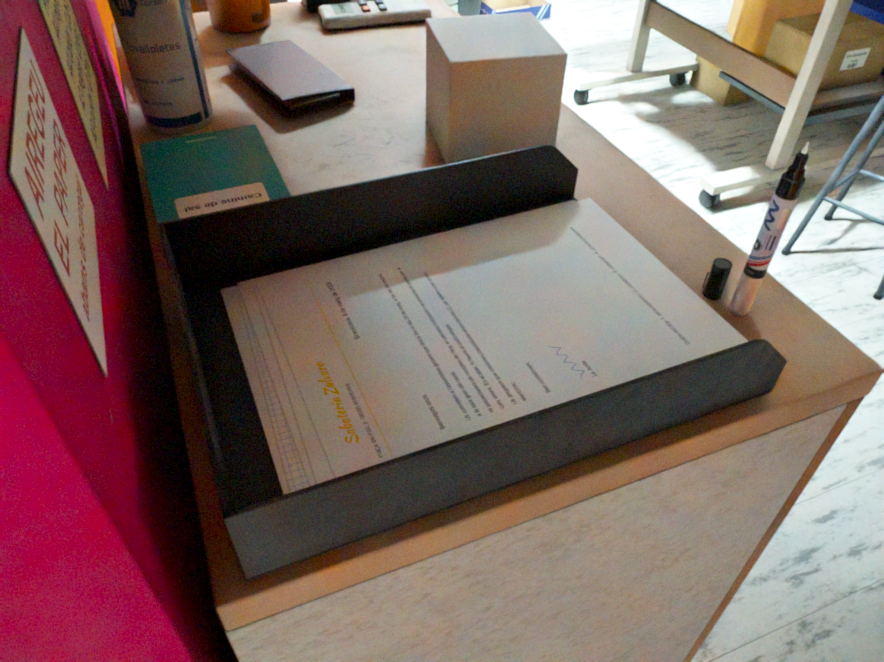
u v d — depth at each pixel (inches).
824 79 86.45
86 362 11.21
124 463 12.05
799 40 86.10
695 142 101.61
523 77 24.32
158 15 24.87
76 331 11.09
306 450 16.02
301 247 21.29
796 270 79.65
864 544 54.28
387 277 20.64
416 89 31.36
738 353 15.86
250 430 16.65
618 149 27.56
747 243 83.38
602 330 19.07
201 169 24.37
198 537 19.59
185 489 19.60
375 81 31.93
